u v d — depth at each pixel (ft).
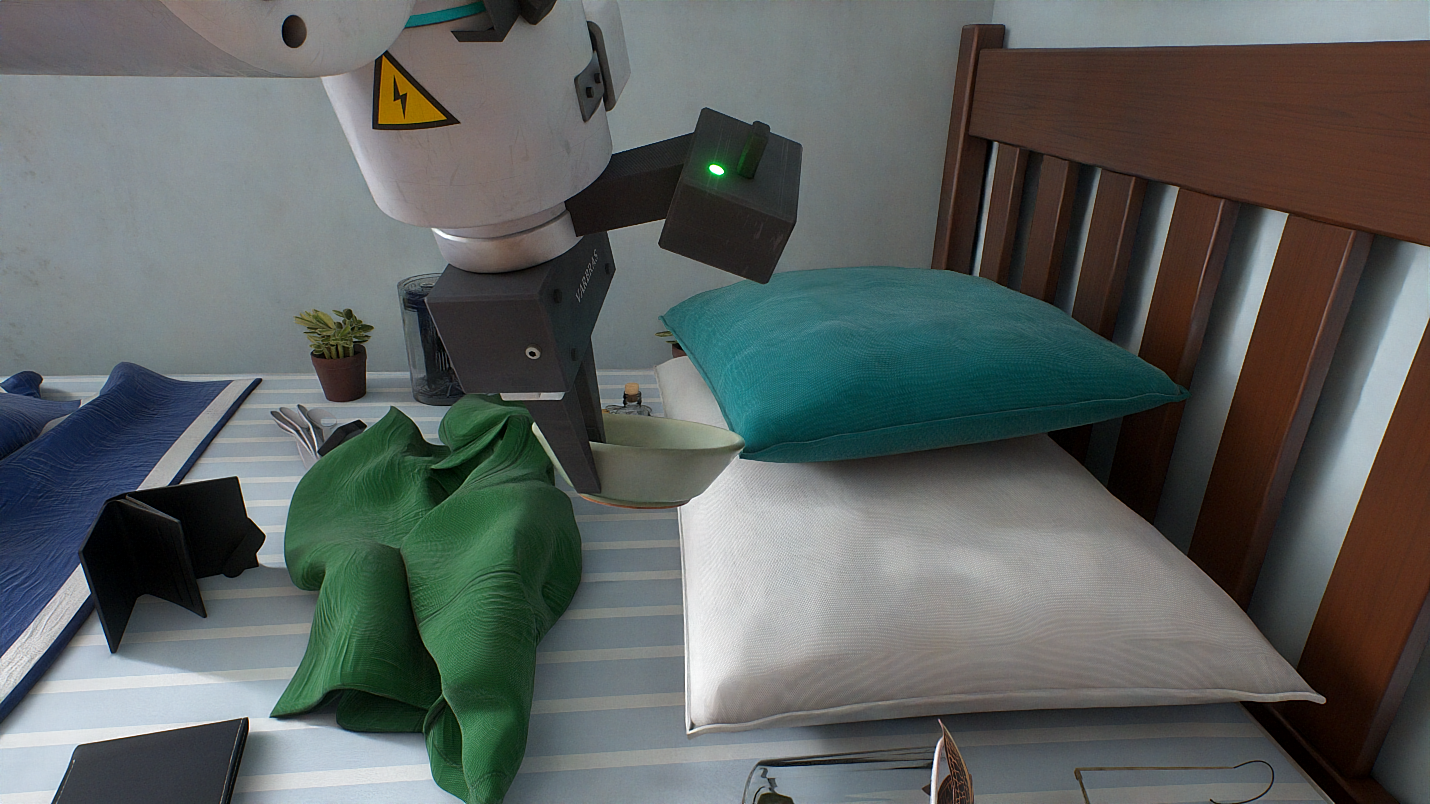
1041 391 2.060
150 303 4.003
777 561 1.866
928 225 4.184
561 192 1.009
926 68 3.888
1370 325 1.887
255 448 3.071
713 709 1.621
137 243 3.890
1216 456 2.205
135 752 1.716
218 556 2.328
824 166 4.022
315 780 1.706
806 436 1.932
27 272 3.901
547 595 2.148
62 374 4.101
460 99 0.895
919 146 4.027
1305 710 1.939
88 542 1.978
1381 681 1.743
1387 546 1.719
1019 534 1.924
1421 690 1.789
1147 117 2.453
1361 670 1.789
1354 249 1.798
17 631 2.088
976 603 1.776
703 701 1.629
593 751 1.782
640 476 1.459
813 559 1.861
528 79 0.917
